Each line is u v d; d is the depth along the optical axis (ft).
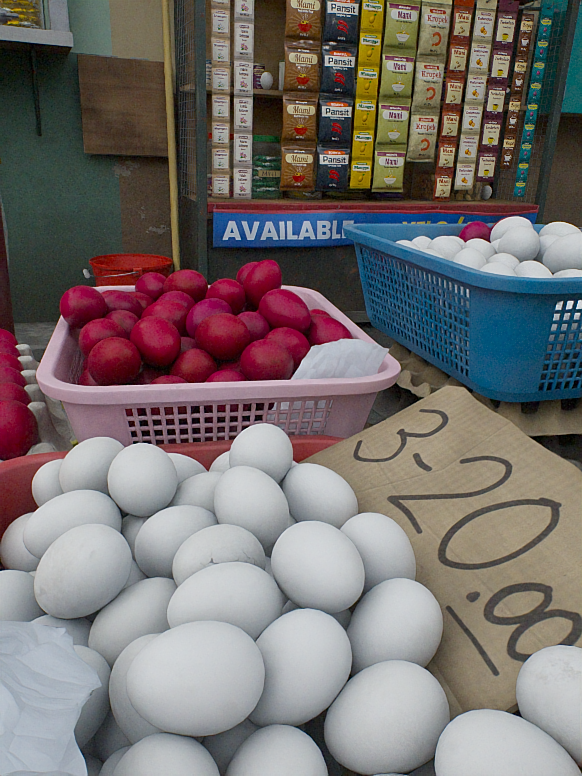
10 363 2.259
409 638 1.057
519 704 0.946
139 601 1.146
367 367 1.933
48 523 1.297
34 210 7.777
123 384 1.936
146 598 1.152
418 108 7.898
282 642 0.987
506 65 8.086
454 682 1.081
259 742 0.917
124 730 0.982
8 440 1.839
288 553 1.107
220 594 1.036
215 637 0.906
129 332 2.219
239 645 0.911
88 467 1.479
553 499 1.324
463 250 2.490
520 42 8.053
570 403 2.425
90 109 7.472
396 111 7.775
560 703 0.889
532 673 0.934
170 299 2.389
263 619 1.051
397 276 2.565
